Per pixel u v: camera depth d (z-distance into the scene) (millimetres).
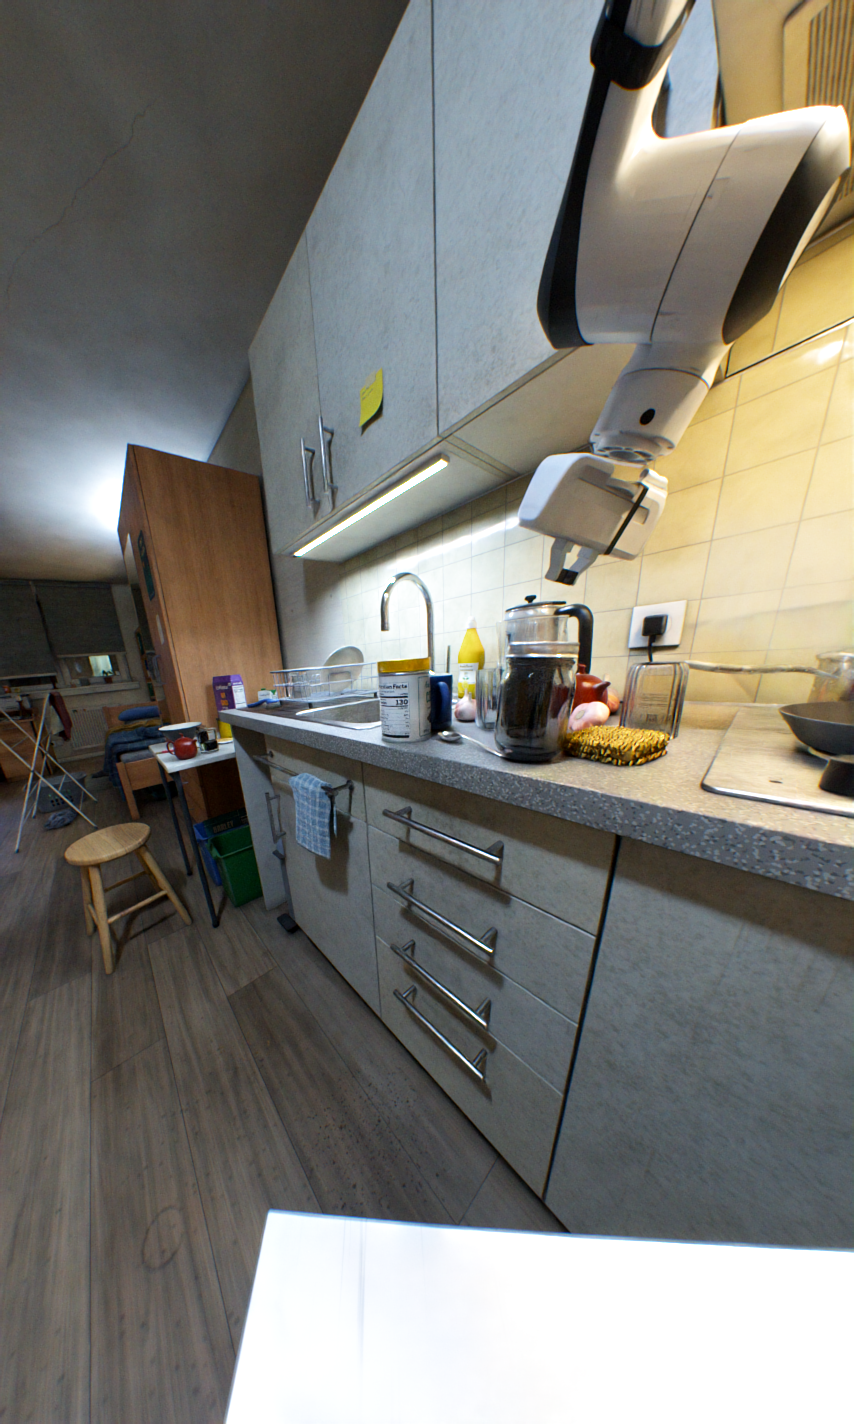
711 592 583
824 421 453
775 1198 277
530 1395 106
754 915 249
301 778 711
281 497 1071
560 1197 482
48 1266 568
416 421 642
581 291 260
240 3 652
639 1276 126
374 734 594
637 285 243
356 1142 707
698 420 544
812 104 308
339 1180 653
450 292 535
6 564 3553
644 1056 339
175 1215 620
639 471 617
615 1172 398
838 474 455
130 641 4956
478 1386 108
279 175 908
